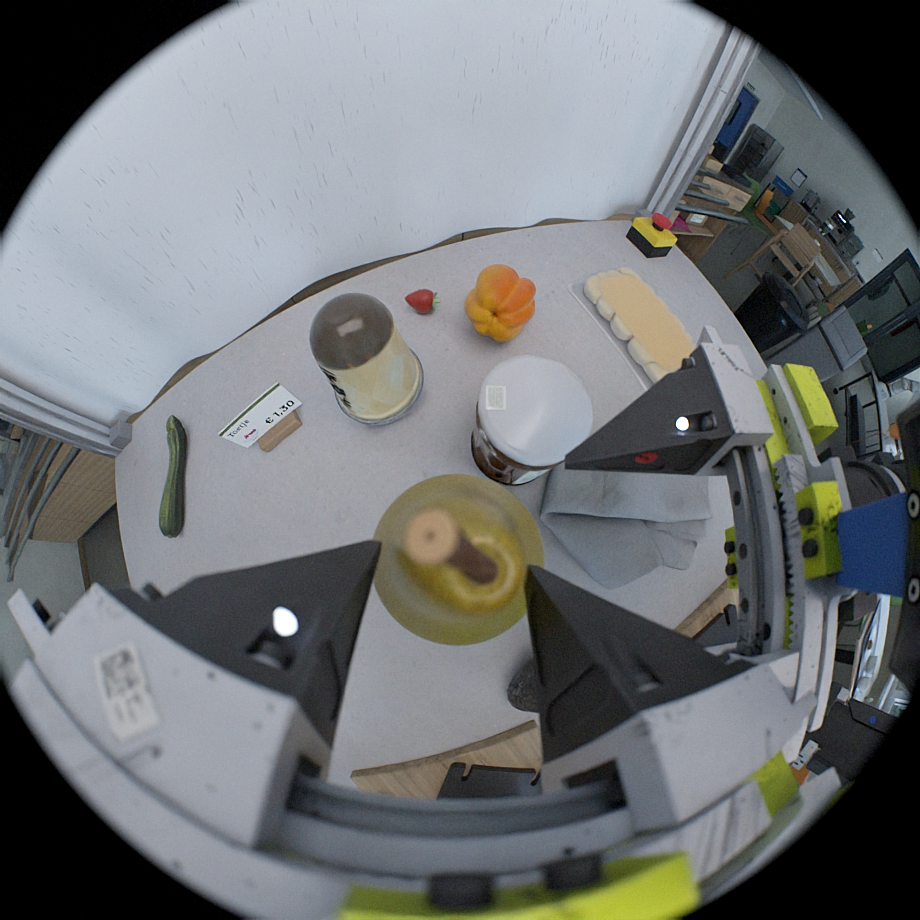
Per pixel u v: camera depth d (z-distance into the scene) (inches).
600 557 10.83
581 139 10.02
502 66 5.15
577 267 15.38
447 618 2.49
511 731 9.51
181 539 11.29
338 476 12.29
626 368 13.74
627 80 5.12
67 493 23.78
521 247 15.65
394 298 14.47
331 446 12.58
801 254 32.03
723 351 3.26
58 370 5.40
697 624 10.11
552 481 11.70
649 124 8.32
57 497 21.59
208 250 8.41
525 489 12.28
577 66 4.89
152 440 12.52
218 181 5.97
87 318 5.71
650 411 3.76
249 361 13.63
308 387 13.23
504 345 13.83
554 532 11.33
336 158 8.03
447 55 4.32
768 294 36.46
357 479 12.27
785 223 38.36
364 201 10.96
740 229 76.58
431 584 2.13
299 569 2.28
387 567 3.96
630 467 4.22
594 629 2.16
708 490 12.33
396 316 14.17
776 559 2.24
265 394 10.12
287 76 3.16
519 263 15.26
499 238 15.82
